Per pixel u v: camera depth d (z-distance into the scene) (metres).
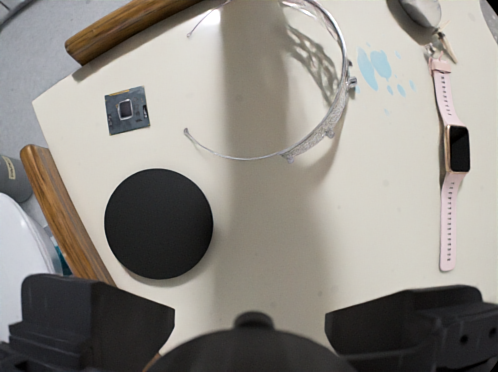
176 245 0.232
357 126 0.250
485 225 0.252
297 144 0.204
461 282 0.249
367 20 0.253
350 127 0.250
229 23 0.250
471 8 0.259
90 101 0.245
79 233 0.229
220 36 0.249
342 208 0.248
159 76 0.247
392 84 0.252
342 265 0.247
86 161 0.243
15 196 0.971
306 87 0.250
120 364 0.095
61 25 1.105
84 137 0.244
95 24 0.219
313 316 0.245
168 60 0.247
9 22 1.099
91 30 0.218
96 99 0.245
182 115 0.247
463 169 0.232
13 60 1.095
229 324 0.243
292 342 0.051
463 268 0.250
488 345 0.063
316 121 0.249
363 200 0.249
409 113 0.252
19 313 0.602
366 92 0.251
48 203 0.214
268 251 0.245
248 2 0.251
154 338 0.123
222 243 0.245
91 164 0.243
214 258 0.244
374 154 0.250
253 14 0.251
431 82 0.254
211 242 0.244
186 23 0.249
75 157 0.243
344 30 0.252
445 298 0.079
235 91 0.248
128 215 0.232
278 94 0.249
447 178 0.240
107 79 0.246
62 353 0.072
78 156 0.243
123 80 0.246
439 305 0.078
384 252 0.248
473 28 0.258
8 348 0.072
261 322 0.058
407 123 0.252
